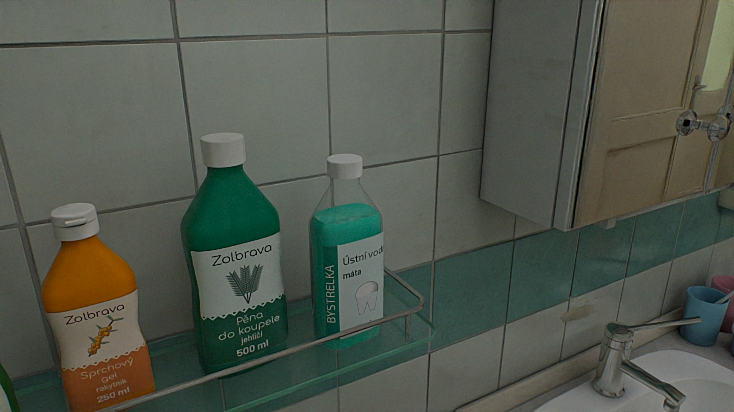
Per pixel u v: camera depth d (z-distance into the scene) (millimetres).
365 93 576
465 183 692
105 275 407
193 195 516
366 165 605
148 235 505
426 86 613
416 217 668
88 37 430
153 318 534
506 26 612
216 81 493
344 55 550
